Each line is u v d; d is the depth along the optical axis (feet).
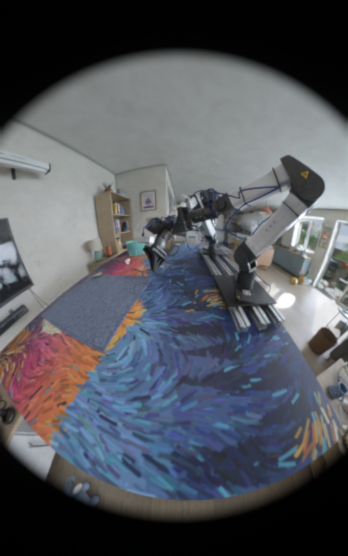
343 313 1.563
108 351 0.656
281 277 8.162
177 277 1.698
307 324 3.328
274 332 0.728
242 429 0.229
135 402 0.385
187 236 15.898
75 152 1.493
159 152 3.060
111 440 0.180
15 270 0.947
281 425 0.173
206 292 1.337
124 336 0.797
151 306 1.135
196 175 5.758
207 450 0.173
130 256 2.945
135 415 0.321
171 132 1.849
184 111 0.978
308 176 0.235
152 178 4.739
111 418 0.278
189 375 0.548
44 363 0.398
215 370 0.561
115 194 3.966
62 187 1.785
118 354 0.649
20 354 0.338
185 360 0.642
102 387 0.420
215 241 2.457
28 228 1.195
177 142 2.423
